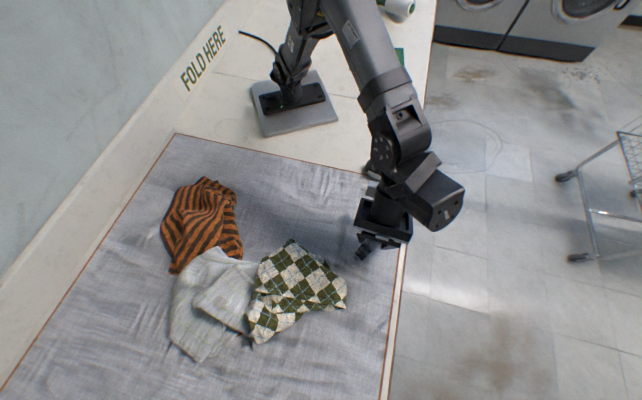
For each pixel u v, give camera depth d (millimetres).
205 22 767
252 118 728
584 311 1315
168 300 508
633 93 2025
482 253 1455
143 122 616
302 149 677
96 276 530
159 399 436
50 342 477
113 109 558
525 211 1571
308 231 572
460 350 1241
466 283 1382
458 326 1288
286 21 945
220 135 701
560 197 1613
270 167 650
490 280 1388
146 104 617
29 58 408
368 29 308
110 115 555
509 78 2115
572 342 1253
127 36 551
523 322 1294
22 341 474
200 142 688
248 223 581
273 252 525
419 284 1382
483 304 1334
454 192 323
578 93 2030
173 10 648
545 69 2162
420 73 809
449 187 330
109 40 517
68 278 530
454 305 1333
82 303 507
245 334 463
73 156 503
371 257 544
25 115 419
